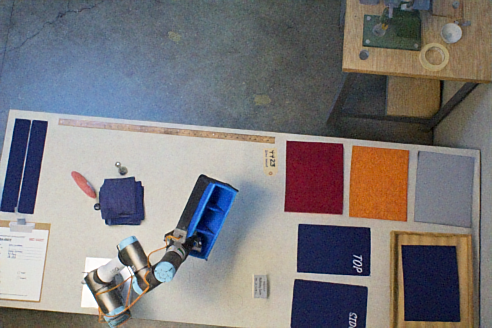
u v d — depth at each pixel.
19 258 2.725
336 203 2.781
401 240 2.758
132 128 2.853
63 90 3.695
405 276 2.713
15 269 2.715
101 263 2.715
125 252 2.173
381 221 2.783
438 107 3.461
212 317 2.687
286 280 2.723
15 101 3.677
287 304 2.702
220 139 2.852
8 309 3.428
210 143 2.848
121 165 2.821
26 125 2.854
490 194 2.717
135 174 2.814
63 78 3.710
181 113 3.674
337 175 2.808
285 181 2.800
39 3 3.809
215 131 2.860
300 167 2.814
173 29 3.784
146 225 2.766
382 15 2.655
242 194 2.800
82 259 2.732
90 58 3.739
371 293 2.716
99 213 2.775
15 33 3.766
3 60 3.729
